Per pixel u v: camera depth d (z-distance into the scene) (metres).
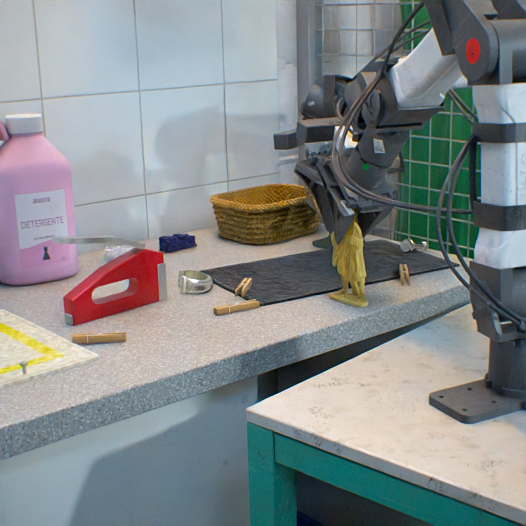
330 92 1.466
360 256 1.387
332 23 2.032
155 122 1.784
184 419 1.224
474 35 0.955
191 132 1.842
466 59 0.974
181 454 1.232
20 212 1.493
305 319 1.336
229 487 1.300
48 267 1.537
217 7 1.824
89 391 1.098
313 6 1.937
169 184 1.832
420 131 2.008
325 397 1.041
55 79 1.635
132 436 1.175
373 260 1.624
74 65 1.653
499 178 0.979
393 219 2.285
